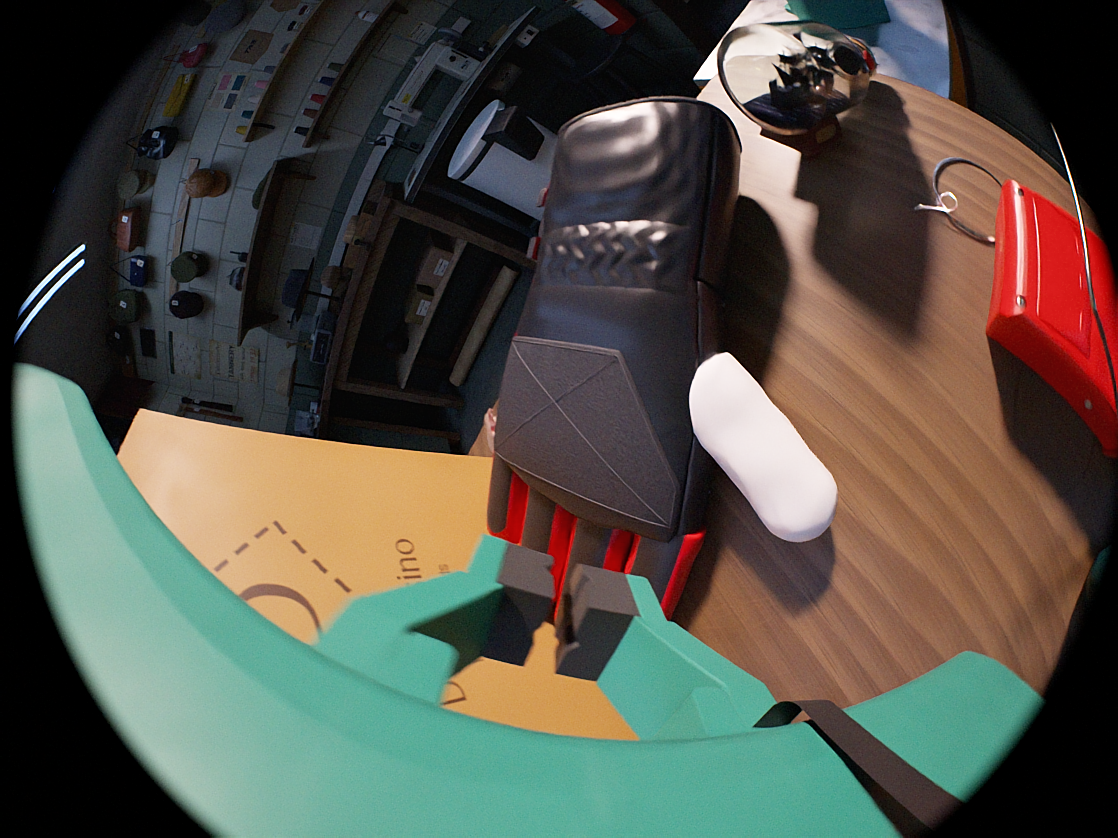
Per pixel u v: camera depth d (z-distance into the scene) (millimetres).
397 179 1498
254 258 1180
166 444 109
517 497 194
